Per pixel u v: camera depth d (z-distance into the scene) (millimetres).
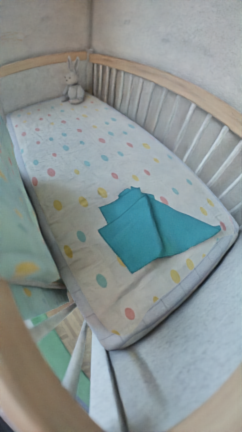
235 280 212
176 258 330
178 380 95
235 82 237
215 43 199
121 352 246
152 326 264
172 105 488
